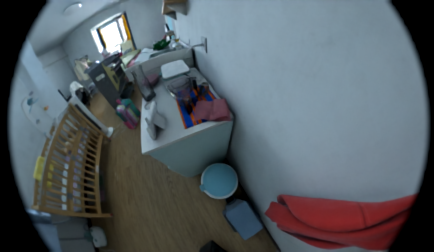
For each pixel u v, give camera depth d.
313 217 0.094
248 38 0.218
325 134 0.136
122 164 1.000
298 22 0.095
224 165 0.645
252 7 0.146
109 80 1.056
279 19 0.120
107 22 1.306
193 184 0.957
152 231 0.598
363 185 0.052
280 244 0.424
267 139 0.325
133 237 0.488
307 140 0.181
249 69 0.276
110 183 0.813
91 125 0.796
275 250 0.481
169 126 0.420
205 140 0.497
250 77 0.288
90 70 0.779
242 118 0.436
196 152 0.558
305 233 0.091
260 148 0.384
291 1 0.075
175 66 0.556
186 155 0.531
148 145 0.364
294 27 0.107
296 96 0.177
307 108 0.162
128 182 0.879
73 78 1.286
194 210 0.798
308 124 0.170
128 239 0.449
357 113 0.070
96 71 0.807
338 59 0.072
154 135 0.363
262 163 0.405
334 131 0.117
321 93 0.124
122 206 0.685
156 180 0.948
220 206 0.831
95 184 0.568
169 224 0.681
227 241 0.607
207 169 0.631
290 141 0.232
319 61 0.103
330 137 0.126
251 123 0.385
